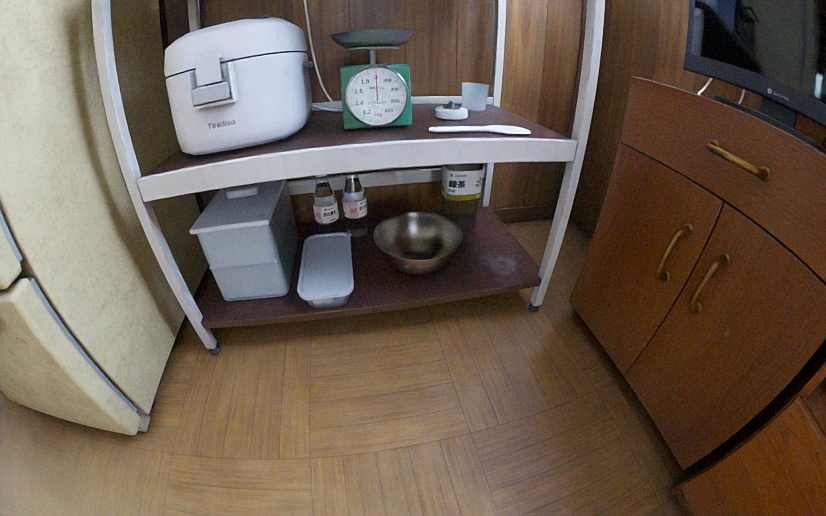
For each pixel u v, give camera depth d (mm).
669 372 428
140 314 527
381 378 655
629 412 526
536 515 385
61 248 312
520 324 780
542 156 542
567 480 432
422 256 842
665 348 444
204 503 374
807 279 171
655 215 465
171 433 481
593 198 1094
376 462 493
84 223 376
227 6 631
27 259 233
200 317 626
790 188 194
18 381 270
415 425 560
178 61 370
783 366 194
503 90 928
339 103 792
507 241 903
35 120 230
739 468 206
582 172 1137
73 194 345
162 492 365
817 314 149
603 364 647
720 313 327
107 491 313
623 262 561
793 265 196
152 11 505
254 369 656
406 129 566
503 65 881
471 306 842
